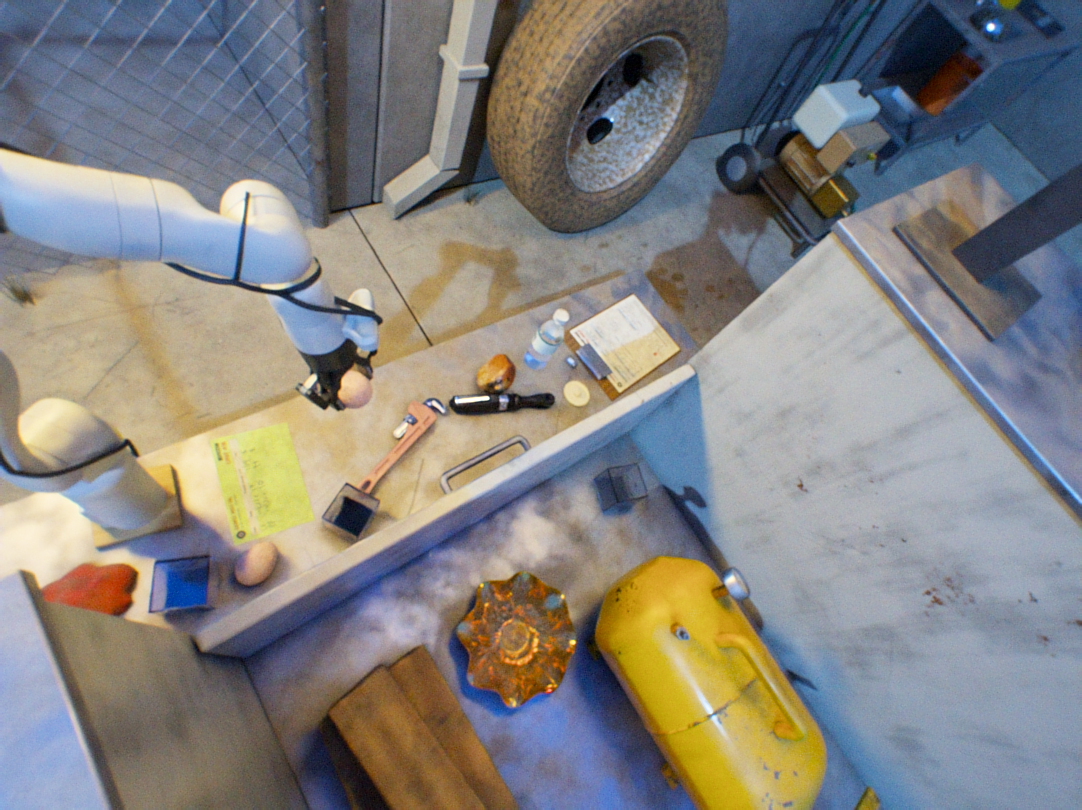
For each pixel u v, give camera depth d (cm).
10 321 149.0
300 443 107.6
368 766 68.7
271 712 81.7
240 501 99.3
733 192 303.0
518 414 128.2
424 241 210.9
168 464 96.3
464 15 154.0
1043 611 71.1
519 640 97.3
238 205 50.7
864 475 83.1
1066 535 65.7
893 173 385.7
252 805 51.6
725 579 83.9
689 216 278.8
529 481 97.2
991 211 88.3
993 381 66.7
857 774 111.0
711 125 310.4
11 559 85.2
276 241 49.8
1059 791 79.7
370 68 160.6
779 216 309.2
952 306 71.1
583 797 91.6
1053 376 72.2
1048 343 75.7
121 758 30.9
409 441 114.1
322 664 86.5
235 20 196.7
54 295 155.6
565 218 219.0
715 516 114.4
